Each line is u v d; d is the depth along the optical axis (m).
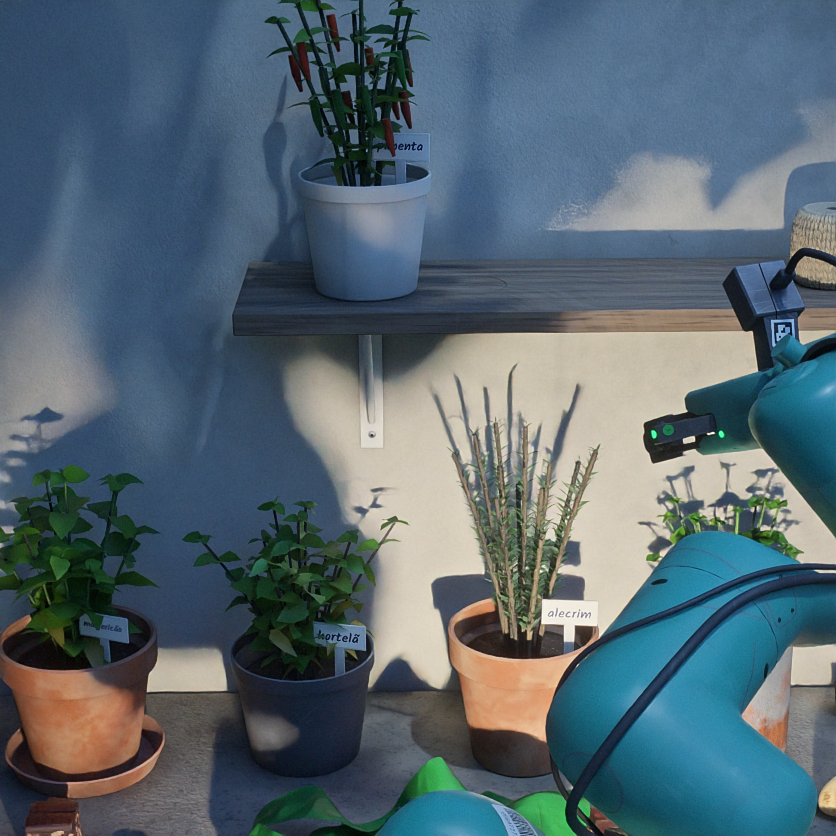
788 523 1.919
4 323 1.840
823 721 1.901
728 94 1.769
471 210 1.805
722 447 1.267
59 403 1.869
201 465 1.893
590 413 1.876
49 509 1.908
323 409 1.873
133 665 1.745
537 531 1.721
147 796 1.771
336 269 1.665
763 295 1.260
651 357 1.857
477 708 1.782
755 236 1.816
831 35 1.750
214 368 1.858
